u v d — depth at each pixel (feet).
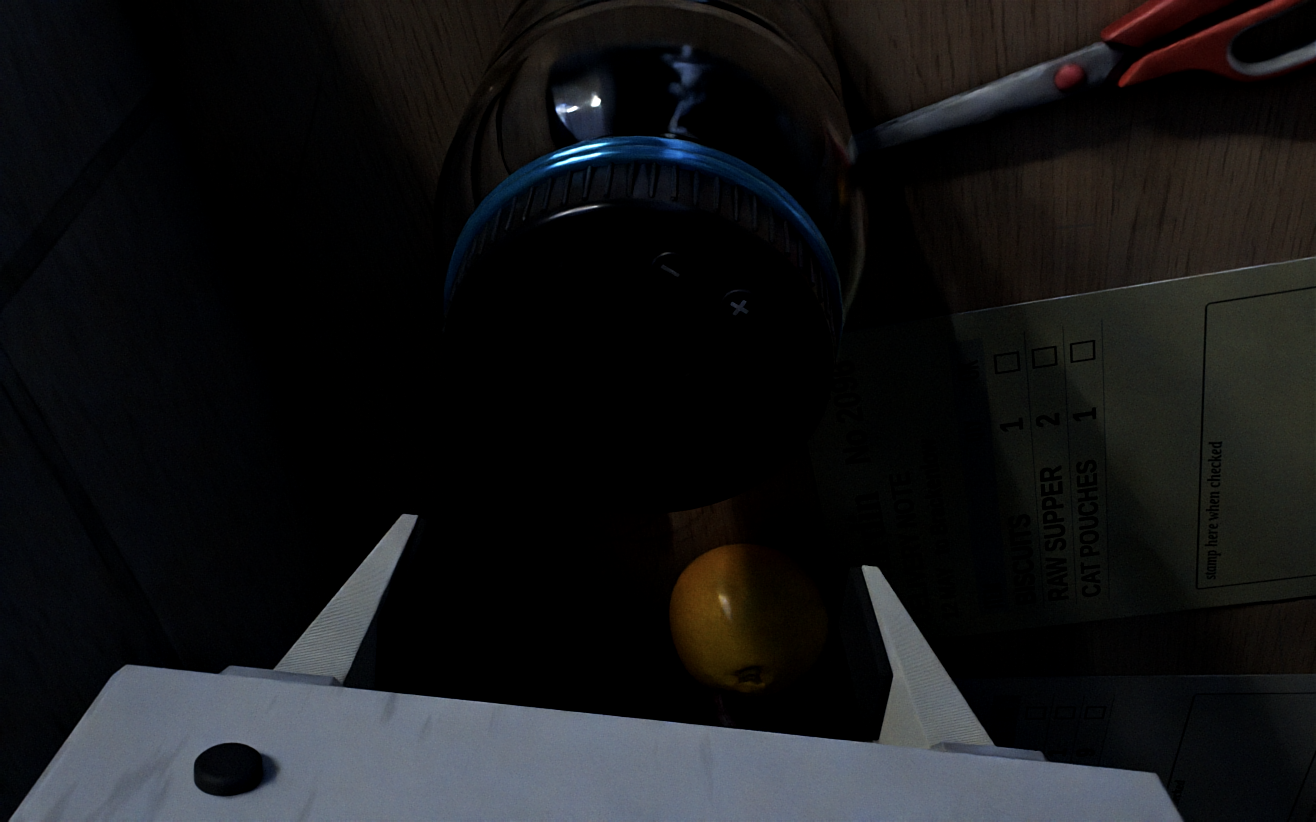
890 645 0.615
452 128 1.689
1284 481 2.001
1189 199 1.706
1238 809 2.540
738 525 2.119
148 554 1.548
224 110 1.688
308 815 0.382
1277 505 2.033
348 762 0.406
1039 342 1.857
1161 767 2.466
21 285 1.343
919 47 1.591
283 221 1.790
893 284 1.811
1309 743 2.401
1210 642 2.246
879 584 0.677
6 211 1.328
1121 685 2.322
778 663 1.989
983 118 1.619
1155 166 1.678
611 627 2.238
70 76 1.466
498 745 0.424
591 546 2.165
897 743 0.581
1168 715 2.368
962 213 1.735
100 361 1.479
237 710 0.424
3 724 1.257
